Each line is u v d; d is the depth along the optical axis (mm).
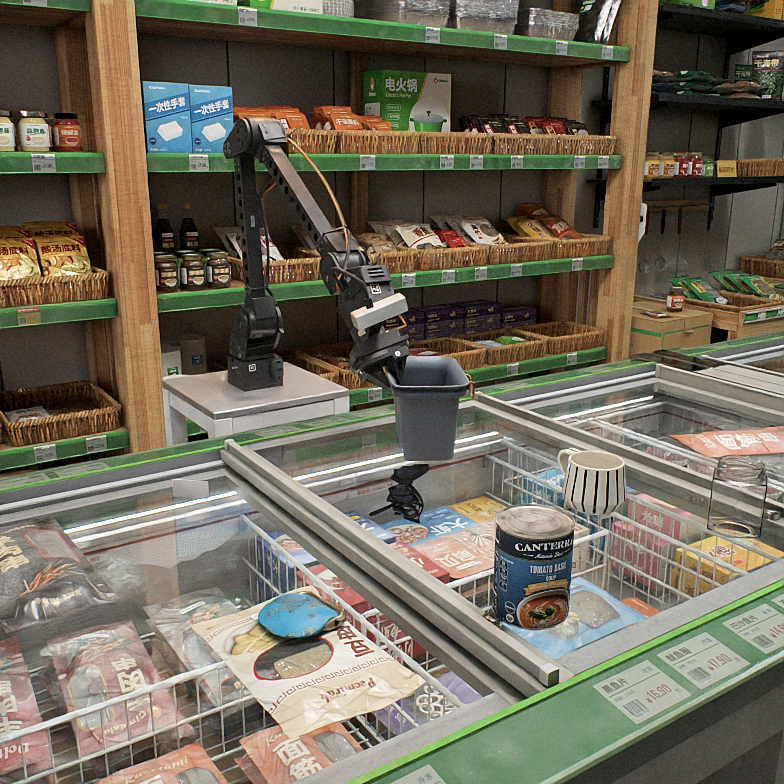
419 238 3018
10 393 2575
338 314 3287
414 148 2782
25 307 2207
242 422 1721
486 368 3174
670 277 4362
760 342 2309
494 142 3052
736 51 4153
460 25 2828
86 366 2785
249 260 1770
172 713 1130
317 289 2685
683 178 3651
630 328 3537
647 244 4201
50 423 2326
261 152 1638
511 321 3561
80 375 2781
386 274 1407
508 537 898
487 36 2822
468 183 3489
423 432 1387
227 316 3025
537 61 3312
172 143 2340
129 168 2242
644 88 3250
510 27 2915
